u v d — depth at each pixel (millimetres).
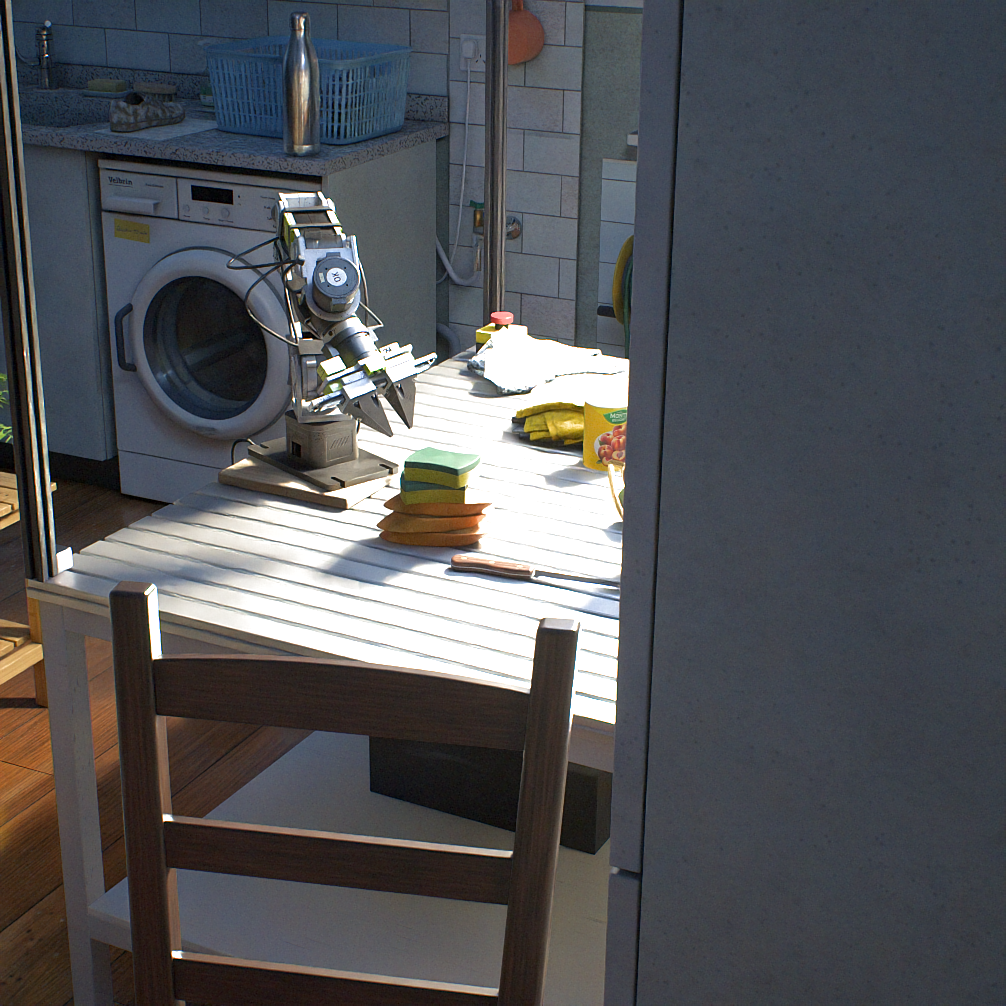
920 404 800
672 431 856
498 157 3191
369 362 2417
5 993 2653
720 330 829
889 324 794
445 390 3047
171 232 4178
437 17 4321
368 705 1660
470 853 1678
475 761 2638
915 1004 901
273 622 2186
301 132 3927
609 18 4151
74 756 2376
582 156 4290
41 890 2903
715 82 792
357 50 4307
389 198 4191
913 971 896
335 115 4054
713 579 873
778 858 908
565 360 3111
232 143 4095
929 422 801
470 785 2657
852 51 763
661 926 953
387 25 4384
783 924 919
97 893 2474
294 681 1667
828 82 771
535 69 4257
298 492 2560
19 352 2178
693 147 806
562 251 4379
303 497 2559
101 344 4382
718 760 904
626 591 898
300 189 3990
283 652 2138
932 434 802
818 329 809
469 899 1687
